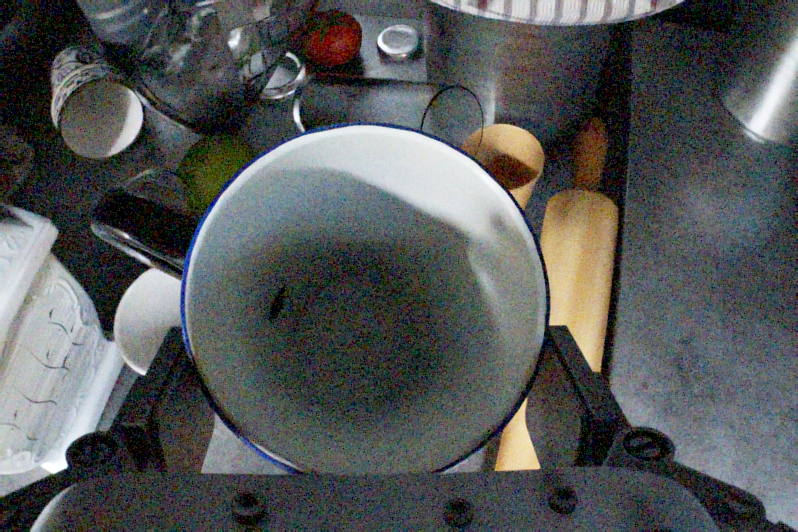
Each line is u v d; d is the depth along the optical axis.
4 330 0.289
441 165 0.153
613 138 0.567
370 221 0.212
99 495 0.074
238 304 0.182
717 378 0.370
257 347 0.208
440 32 0.434
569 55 0.417
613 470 0.084
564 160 0.512
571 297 0.393
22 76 0.556
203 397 0.143
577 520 0.075
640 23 0.526
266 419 0.155
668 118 0.472
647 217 0.429
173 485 0.078
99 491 0.075
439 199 0.174
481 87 0.451
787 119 0.428
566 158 0.512
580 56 0.424
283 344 0.251
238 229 0.157
